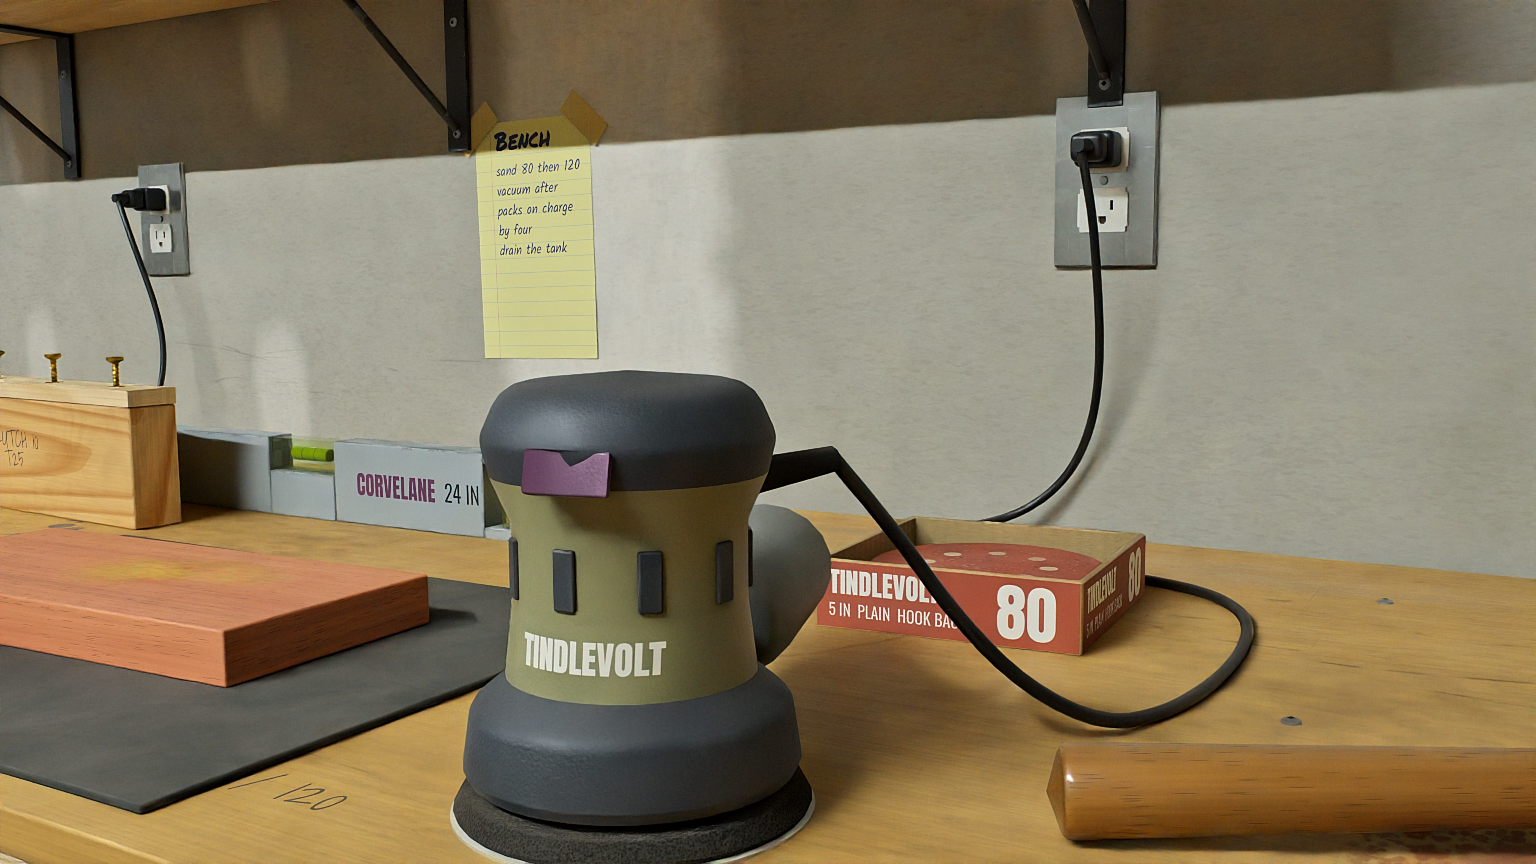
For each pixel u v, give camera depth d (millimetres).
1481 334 846
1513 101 825
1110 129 943
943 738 558
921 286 1035
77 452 1058
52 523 1059
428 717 590
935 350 1034
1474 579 831
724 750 445
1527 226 827
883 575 715
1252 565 875
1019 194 988
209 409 1475
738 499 457
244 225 1417
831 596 729
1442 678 633
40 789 511
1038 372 994
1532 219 826
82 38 1524
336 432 1377
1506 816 429
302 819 481
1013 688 624
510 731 449
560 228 1205
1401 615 747
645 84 1145
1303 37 881
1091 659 669
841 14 1047
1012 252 995
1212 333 928
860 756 538
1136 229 942
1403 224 862
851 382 1073
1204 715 584
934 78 1013
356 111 1319
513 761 445
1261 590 808
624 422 433
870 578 718
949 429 1034
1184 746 450
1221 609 764
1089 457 981
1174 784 439
